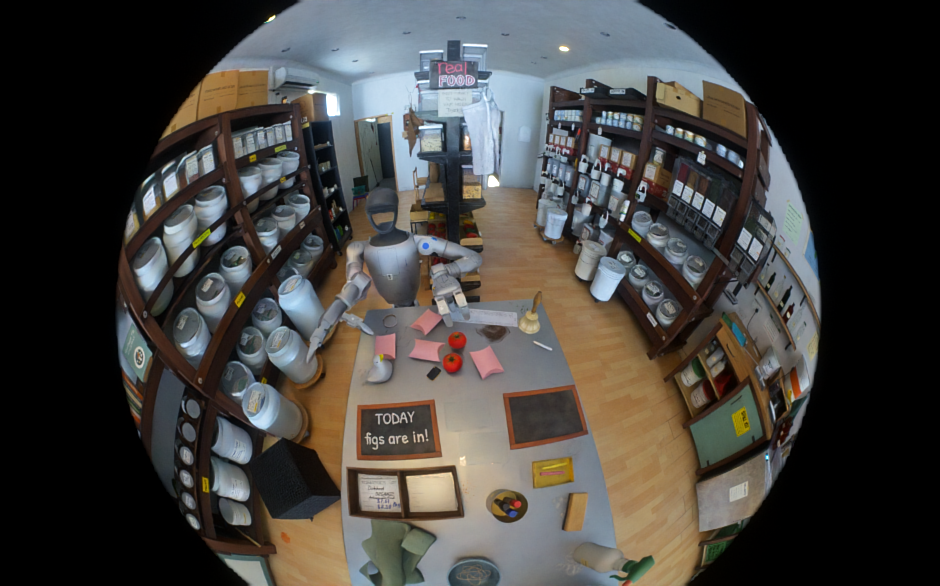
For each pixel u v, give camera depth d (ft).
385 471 1.370
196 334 1.669
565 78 7.617
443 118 3.174
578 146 7.269
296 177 5.884
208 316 2.202
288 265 5.684
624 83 4.077
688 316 3.847
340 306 1.578
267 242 4.015
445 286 2.164
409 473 1.412
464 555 0.919
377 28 2.441
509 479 1.409
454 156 3.797
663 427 3.796
